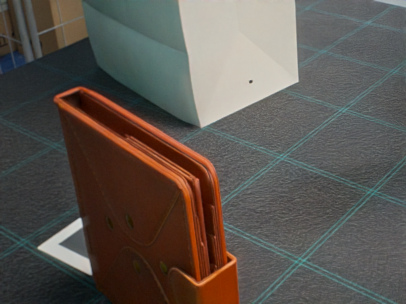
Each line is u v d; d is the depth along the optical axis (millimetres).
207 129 545
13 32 2476
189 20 514
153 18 525
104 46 604
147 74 562
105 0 575
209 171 303
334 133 536
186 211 296
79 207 382
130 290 363
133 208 329
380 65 634
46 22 2309
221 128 546
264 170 495
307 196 468
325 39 687
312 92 593
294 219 447
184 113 551
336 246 424
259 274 405
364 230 436
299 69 631
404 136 530
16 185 487
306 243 427
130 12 548
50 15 2281
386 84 603
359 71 625
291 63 601
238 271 407
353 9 752
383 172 490
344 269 407
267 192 473
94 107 359
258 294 391
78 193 375
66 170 501
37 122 561
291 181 483
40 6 2298
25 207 465
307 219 447
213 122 554
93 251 385
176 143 318
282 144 524
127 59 579
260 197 468
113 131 352
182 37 516
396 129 539
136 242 342
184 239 306
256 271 407
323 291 392
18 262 419
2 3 2421
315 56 654
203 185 307
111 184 338
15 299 392
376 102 576
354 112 563
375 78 613
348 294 389
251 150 518
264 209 457
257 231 438
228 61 555
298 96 588
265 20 570
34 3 2313
